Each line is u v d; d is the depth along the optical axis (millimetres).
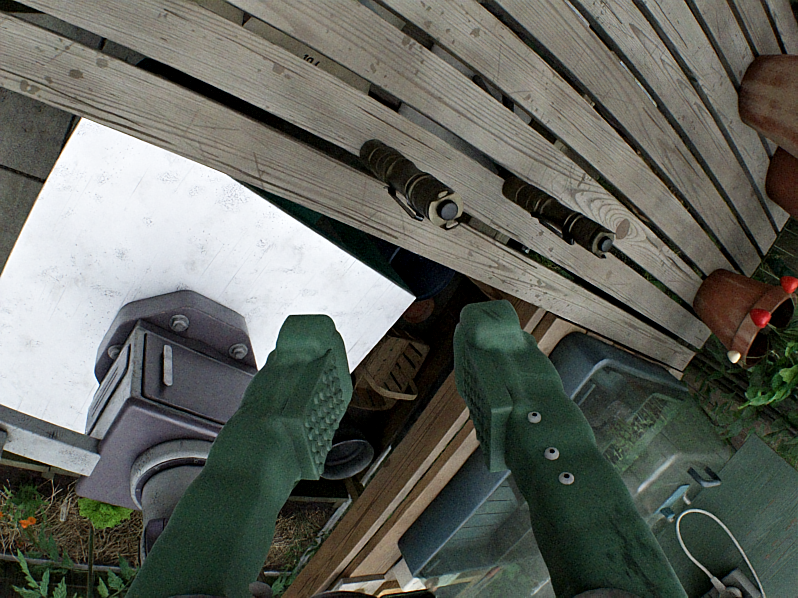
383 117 394
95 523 1248
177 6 287
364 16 343
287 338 126
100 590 1127
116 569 1505
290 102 357
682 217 641
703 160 602
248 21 726
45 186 461
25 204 949
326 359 125
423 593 939
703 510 784
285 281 656
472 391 119
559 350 655
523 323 653
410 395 1518
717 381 1320
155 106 318
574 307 638
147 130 324
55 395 593
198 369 537
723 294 719
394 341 1642
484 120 433
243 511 84
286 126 1128
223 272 611
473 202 478
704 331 873
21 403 574
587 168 1214
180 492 408
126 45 286
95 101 297
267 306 665
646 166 554
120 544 1450
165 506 392
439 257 498
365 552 796
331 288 693
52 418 608
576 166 508
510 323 122
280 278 651
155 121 323
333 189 412
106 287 553
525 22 395
